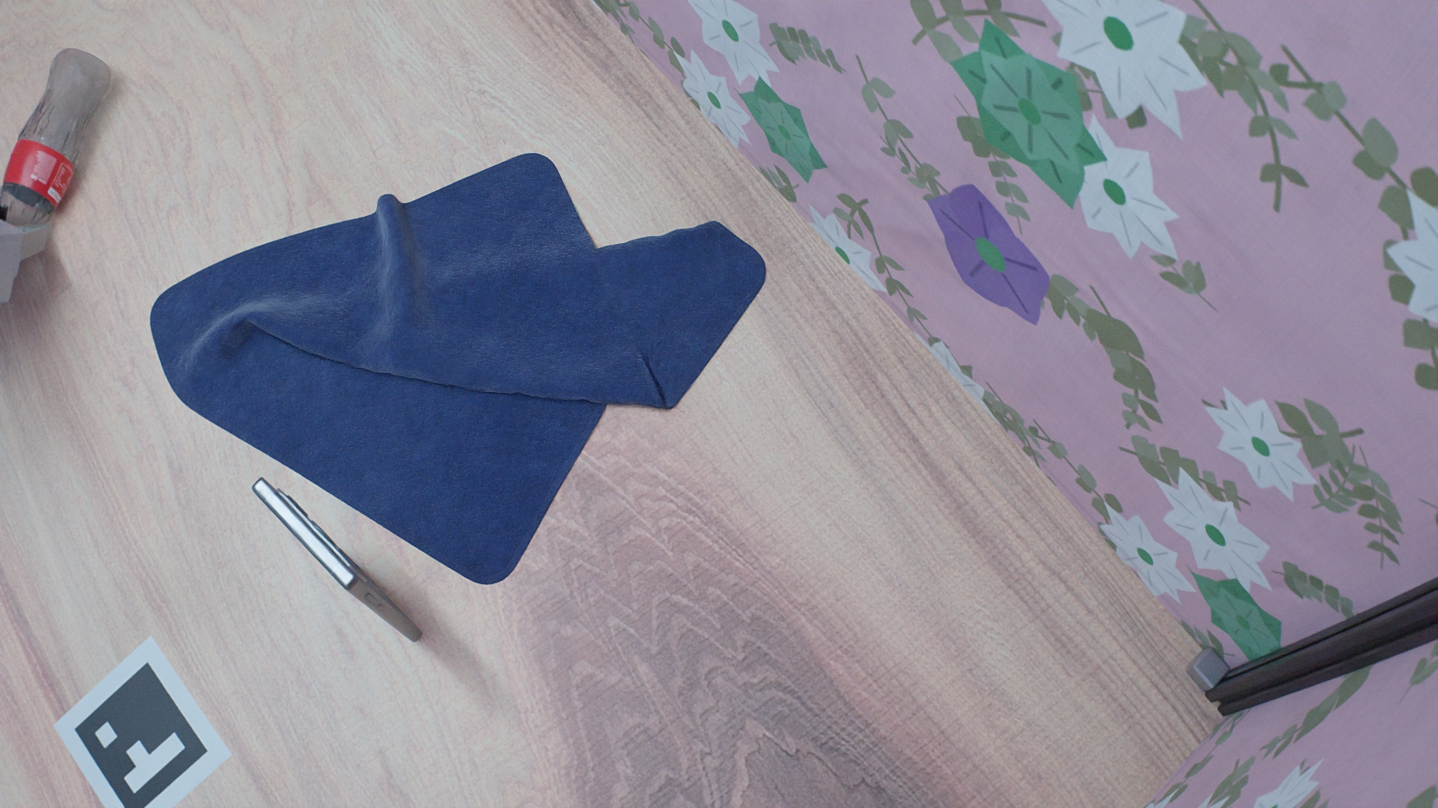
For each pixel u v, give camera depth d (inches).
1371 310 18.42
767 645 31.56
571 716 31.02
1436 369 17.85
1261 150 18.38
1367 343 18.98
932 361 33.80
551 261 34.22
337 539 32.32
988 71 23.23
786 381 33.62
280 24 37.04
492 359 33.41
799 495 32.71
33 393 33.48
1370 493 21.30
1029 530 32.43
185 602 31.77
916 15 23.94
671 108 36.06
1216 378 23.42
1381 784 17.64
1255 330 21.42
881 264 32.86
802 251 34.73
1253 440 23.63
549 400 33.37
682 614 31.79
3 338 33.99
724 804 30.39
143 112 36.18
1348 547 22.95
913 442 33.13
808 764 30.68
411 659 31.41
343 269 34.49
